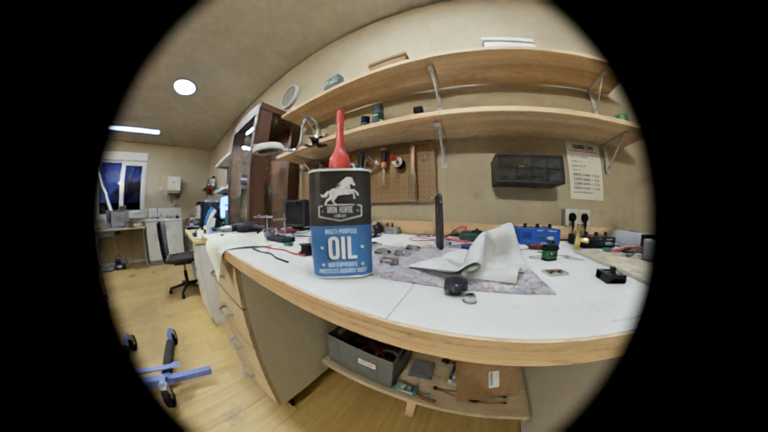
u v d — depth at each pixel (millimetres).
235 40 764
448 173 772
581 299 117
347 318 179
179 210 2472
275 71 1336
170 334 566
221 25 550
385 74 663
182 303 1103
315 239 260
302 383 613
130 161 1290
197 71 885
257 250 410
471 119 536
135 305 671
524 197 609
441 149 704
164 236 1152
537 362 86
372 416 544
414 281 250
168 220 1998
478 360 114
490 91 626
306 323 685
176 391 305
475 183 715
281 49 1055
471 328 130
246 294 460
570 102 420
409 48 793
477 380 508
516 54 379
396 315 165
